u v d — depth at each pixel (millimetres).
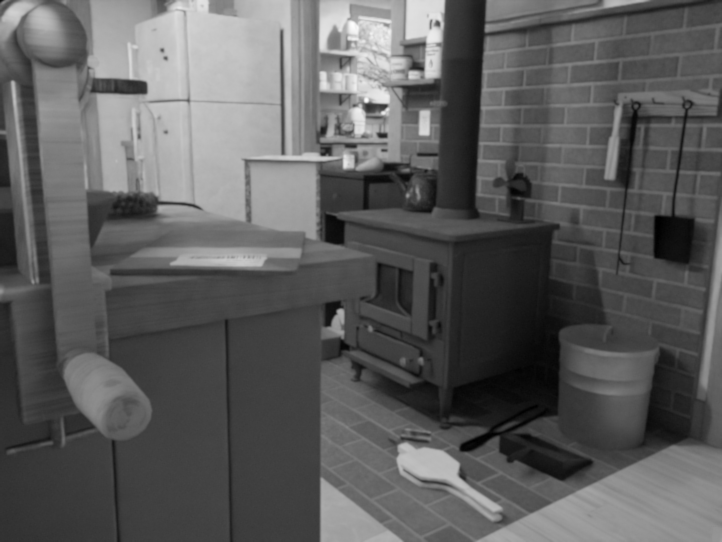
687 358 2271
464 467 2071
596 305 2535
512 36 2714
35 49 376
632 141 2276
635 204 2359
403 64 3125
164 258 575
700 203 2178
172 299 515
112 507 579
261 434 657
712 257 2187
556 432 2324
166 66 3924
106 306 486
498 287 2332
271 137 4207
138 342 567
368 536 1715
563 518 1812
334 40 5983
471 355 2310
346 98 6041
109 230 751
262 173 3302
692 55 2151
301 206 3290
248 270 536
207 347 606
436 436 2281
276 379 657
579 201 2542
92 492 566
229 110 4010
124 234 726
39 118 391
